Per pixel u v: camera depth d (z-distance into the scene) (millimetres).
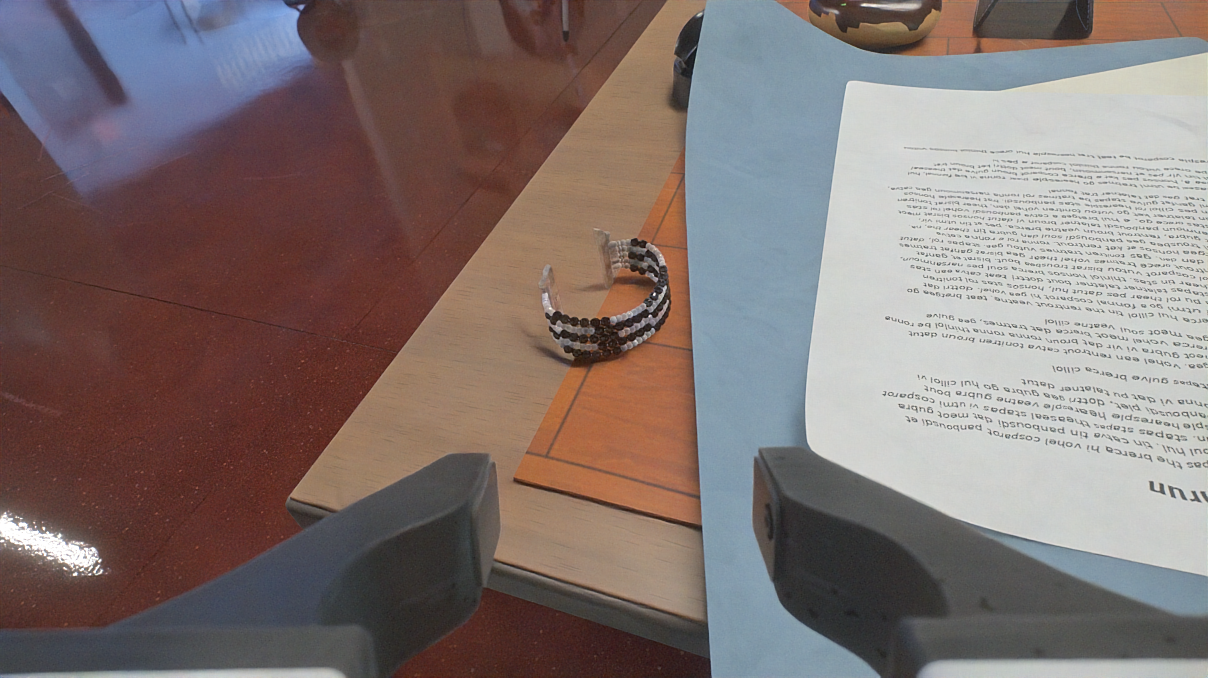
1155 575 193
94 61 2940
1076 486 215
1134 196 314
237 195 1945
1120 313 265
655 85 466
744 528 211
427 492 116
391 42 2712
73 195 2056
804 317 283
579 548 222
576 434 253
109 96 2620
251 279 1637
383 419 272
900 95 407
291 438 1255
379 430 268
